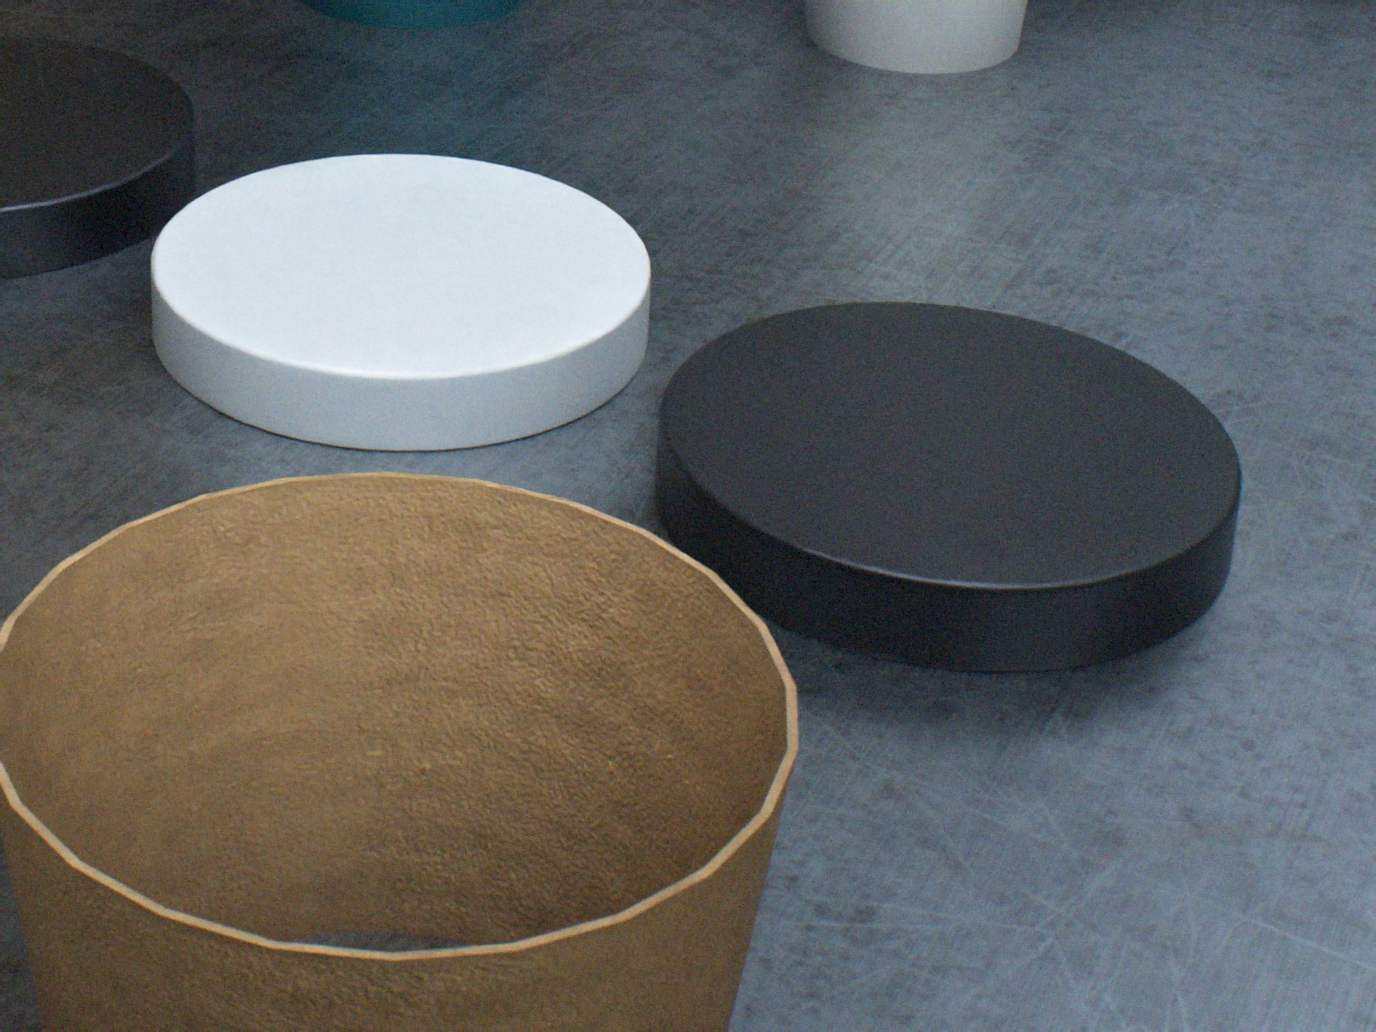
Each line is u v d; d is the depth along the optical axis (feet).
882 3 1.897
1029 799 1.153
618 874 1.021
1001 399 1.382
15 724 0.935
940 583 1.227
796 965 1.058
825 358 1.423
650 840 1.005
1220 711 1.211
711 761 0.968
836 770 1.172
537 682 1.035
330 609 1.044
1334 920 1.082
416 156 1.666
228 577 1.029
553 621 1.026
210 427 1.448
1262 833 1.132
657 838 1.002
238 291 1.496
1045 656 1.237
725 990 0.872
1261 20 2.006
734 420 1.362
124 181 1.635
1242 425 1.449
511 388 1.423
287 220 1.581
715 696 0.965
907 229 1.675
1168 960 1.060
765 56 1.941
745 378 1.403
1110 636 1.242
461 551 1.036
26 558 1.329
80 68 1.799
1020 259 1.635
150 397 1.479
